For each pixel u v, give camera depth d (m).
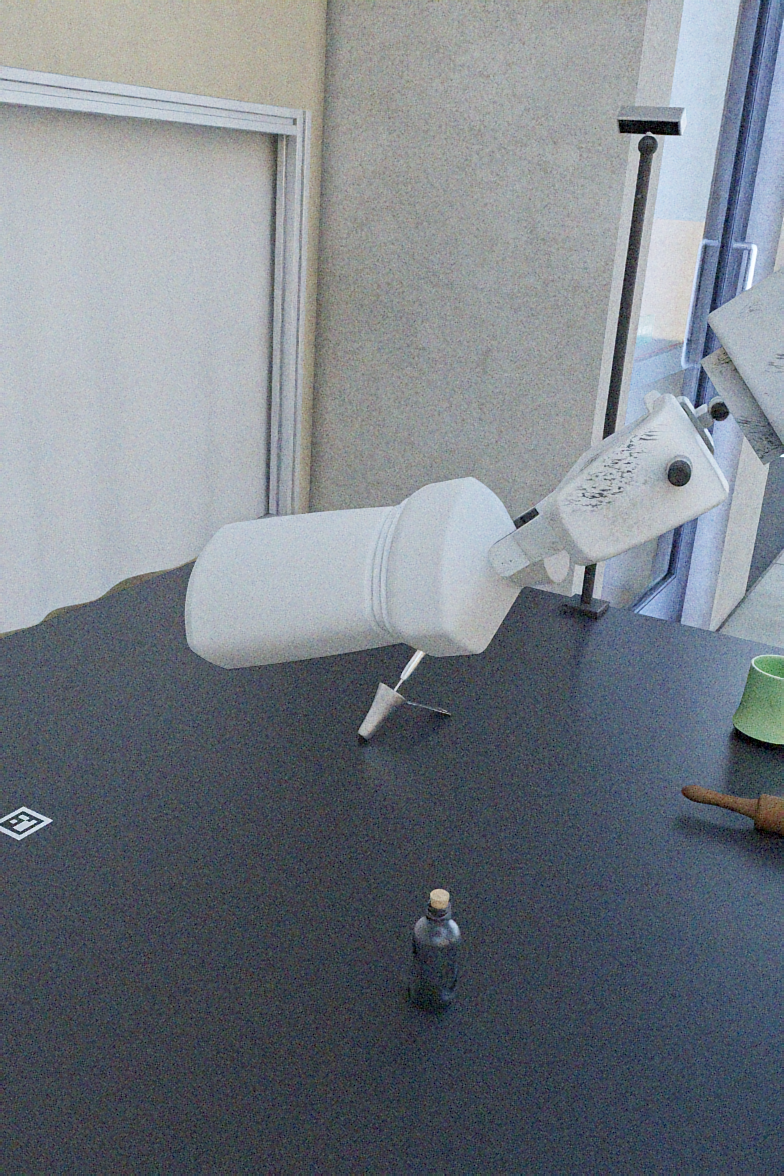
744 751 1.349
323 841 1.112
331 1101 0.803
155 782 1.197
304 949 0.957
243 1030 0.863
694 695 1.491
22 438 1.483
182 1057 0.833
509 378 2.182
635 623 1.725
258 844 1.100
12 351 1.438
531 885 1.064
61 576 1.624
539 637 1.647
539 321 2.119
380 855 1.095
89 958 0.929
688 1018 0.907
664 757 1.322
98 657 1.485
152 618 1.622
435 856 1.099
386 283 2.260
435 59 2.078
